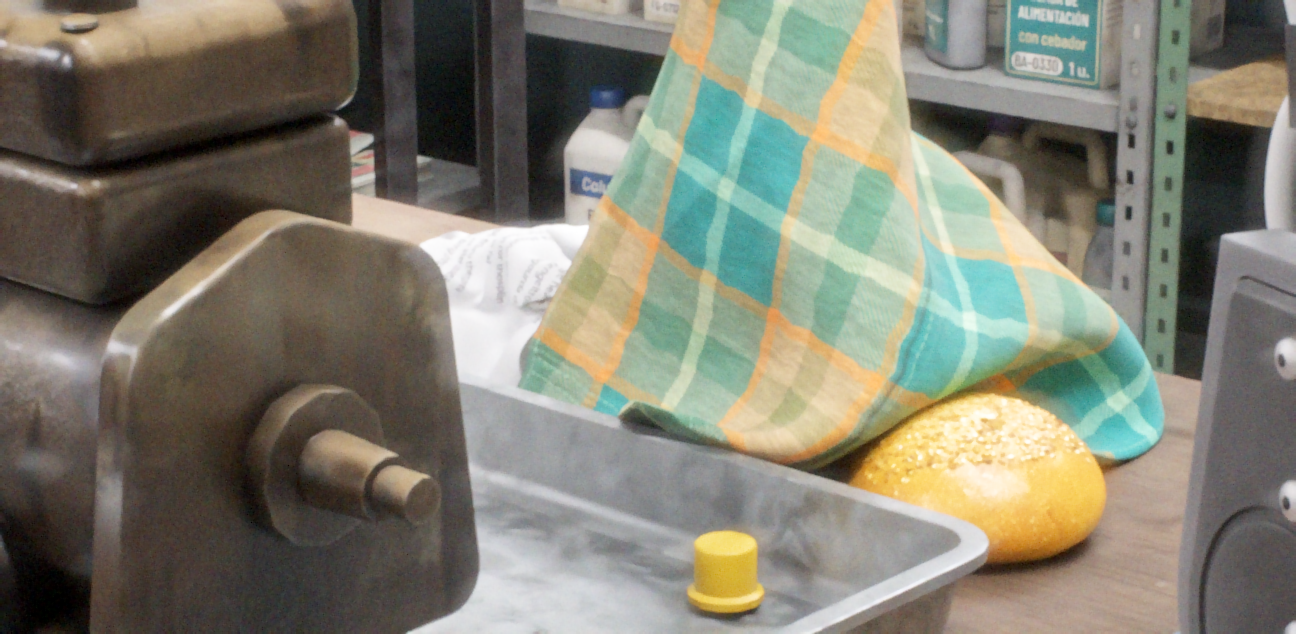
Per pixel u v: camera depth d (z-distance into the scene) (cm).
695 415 90.9
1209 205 382.4
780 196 88.0
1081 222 369.5
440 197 414.8
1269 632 45.9
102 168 72.6
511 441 91.5
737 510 85.8
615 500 88.9
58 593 76.7
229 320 72.7
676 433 87.9
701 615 82.7
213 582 74.0
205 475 73.2
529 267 99.6
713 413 90.4
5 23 72.6
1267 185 47.1
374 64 351.4
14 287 76.2
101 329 73.8
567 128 447.8
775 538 85.0
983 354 88.5
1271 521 45.5
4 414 75.1
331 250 74.7
